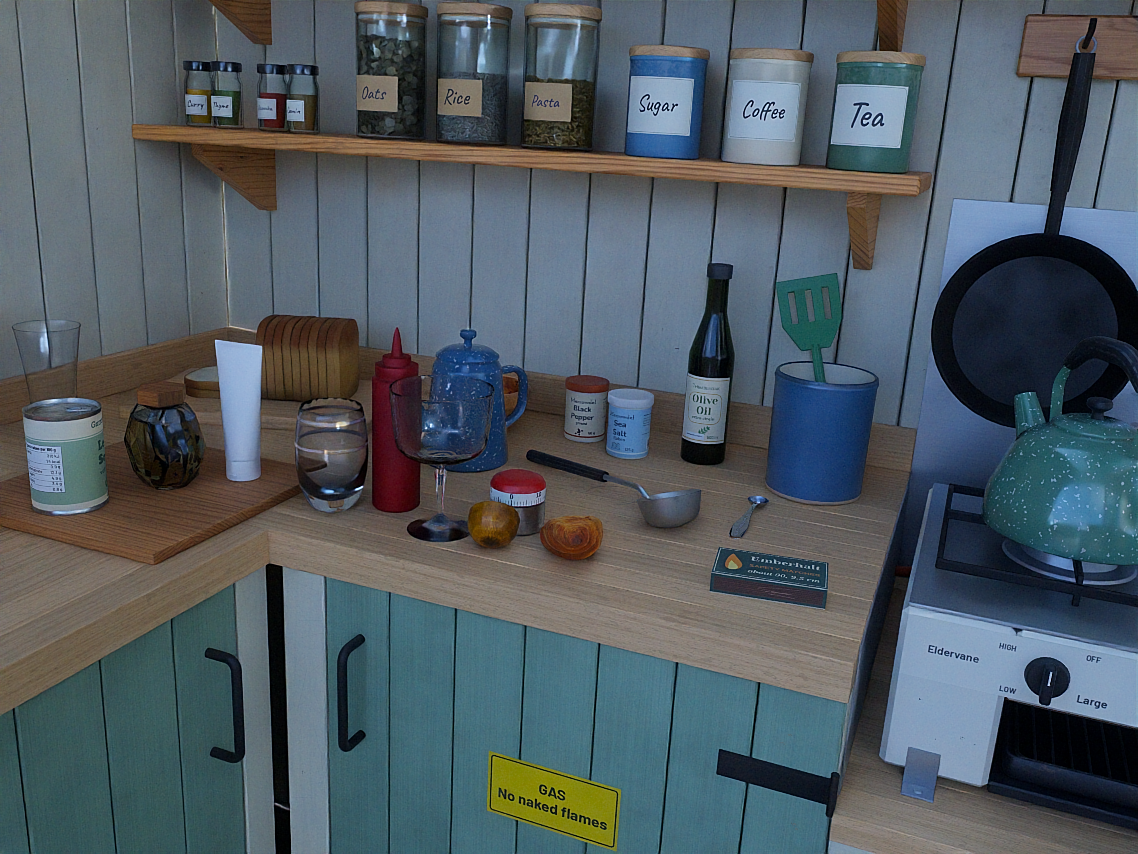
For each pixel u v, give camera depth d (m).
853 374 1.324
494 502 1.075
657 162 1.258
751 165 1.220
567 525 1.034
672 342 1.519
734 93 1.250
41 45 1.388
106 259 1.547
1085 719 1.079
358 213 1.666
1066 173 1.224
